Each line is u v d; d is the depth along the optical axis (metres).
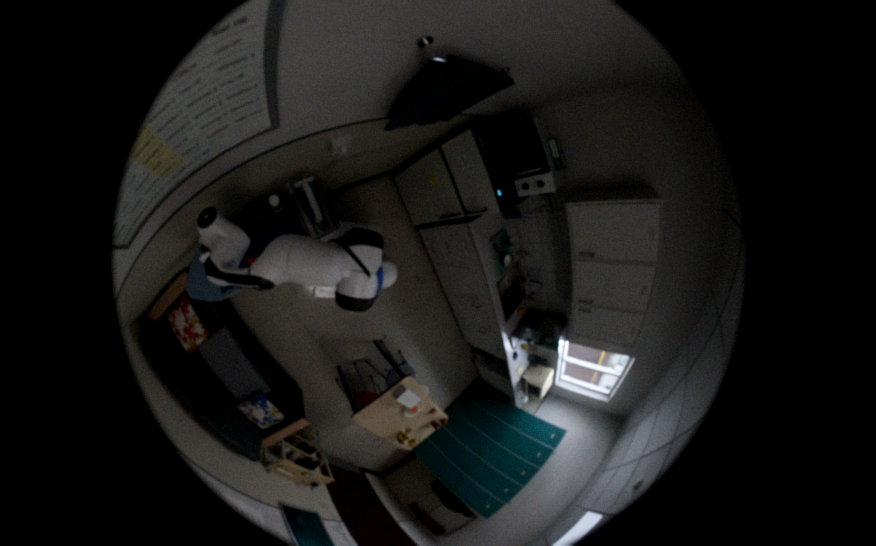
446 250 1.765
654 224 0.529
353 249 0.409
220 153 0.219
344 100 0.376
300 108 0.308
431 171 1.360
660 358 0.732
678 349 0.537
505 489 0.987
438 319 2.316
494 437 1.793
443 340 2.391
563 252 1.403
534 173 0.923
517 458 1.358
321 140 0.539
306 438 1.218
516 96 0.690
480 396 2.538
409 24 0.171
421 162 1.384
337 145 0.587
